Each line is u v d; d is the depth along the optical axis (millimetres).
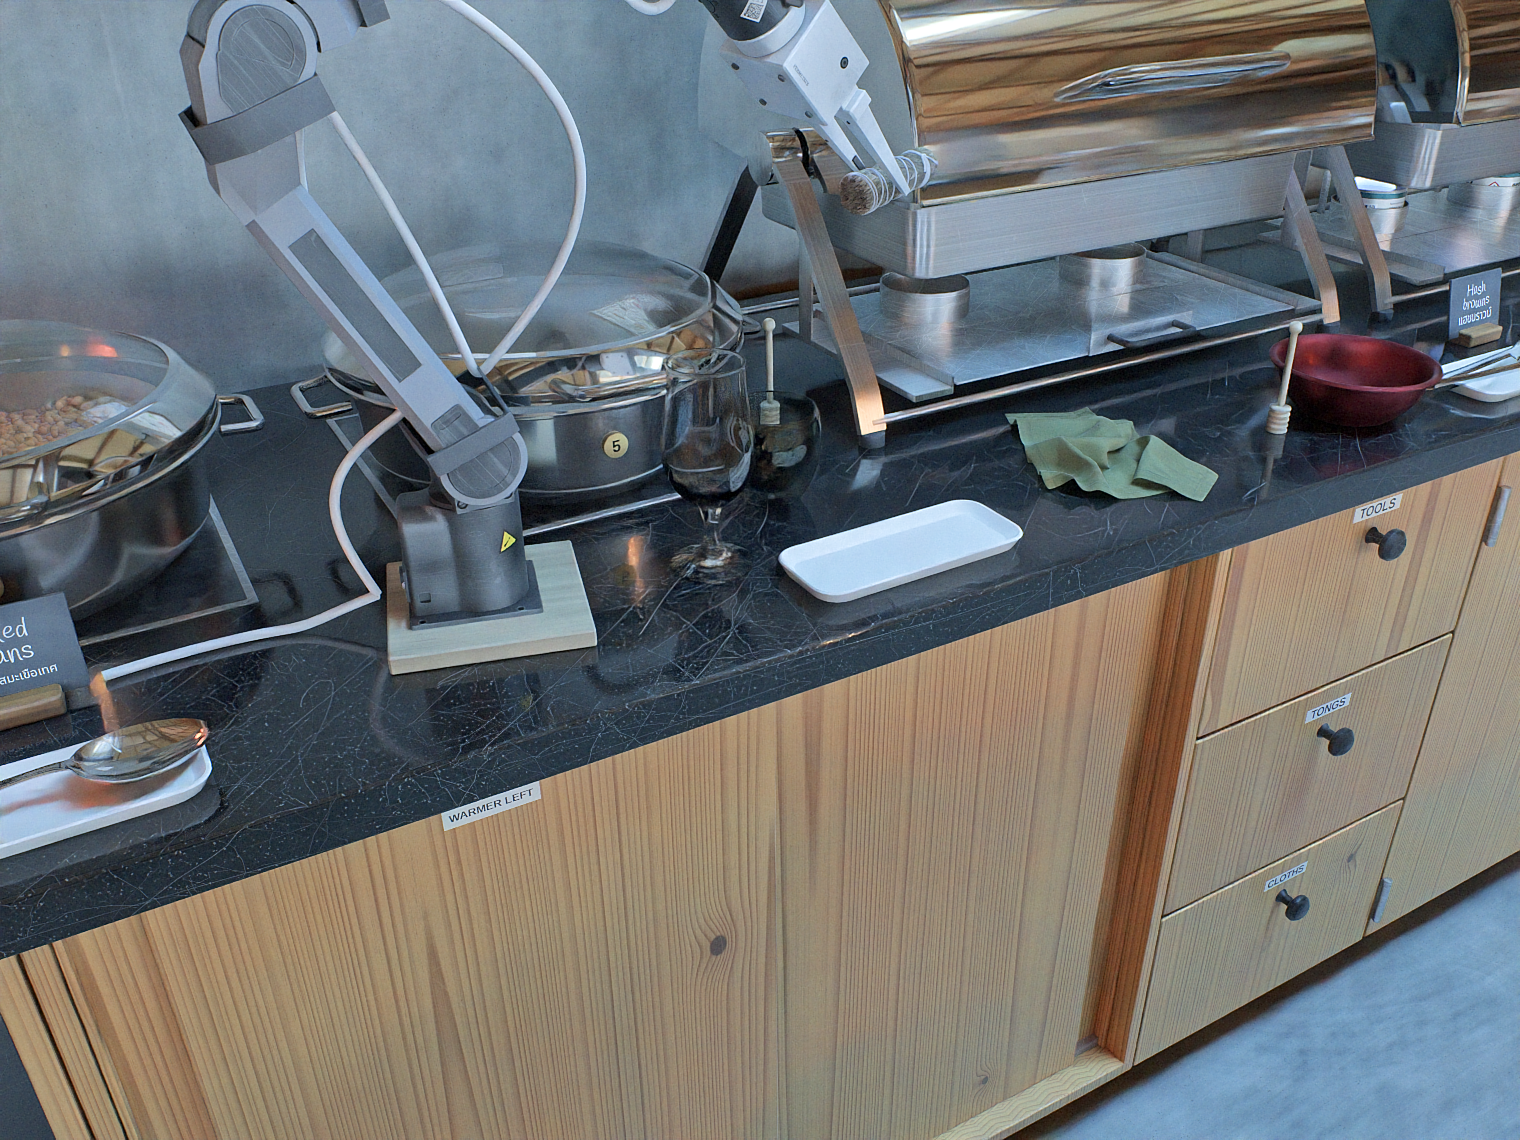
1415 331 1516
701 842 1007
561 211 1532
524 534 1080
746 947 1088
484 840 899
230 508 1133
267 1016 871
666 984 1058
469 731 841
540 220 1523
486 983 958
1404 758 1534
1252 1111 1587
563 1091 1051
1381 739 1484
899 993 1270
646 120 1536
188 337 1384
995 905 1287
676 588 1001
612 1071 1071
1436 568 1381
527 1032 1001
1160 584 1226
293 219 764
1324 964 1796
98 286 1319
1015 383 1378
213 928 821
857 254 1298
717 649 924
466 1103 1002
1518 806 1771
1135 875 1396
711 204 1625
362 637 943
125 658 921
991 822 1225
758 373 1411
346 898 862
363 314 808
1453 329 1462
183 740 805
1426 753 1558
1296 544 1230
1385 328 1526
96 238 1299
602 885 974
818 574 1008
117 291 1330
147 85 1264
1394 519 1298
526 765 845
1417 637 1424
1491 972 1778
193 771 798
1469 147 1548
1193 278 1537
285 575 1026
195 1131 904
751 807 1018
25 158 1239
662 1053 1093
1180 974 1484
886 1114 1353
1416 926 1857
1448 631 1455
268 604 986
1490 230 1726
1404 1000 1737
